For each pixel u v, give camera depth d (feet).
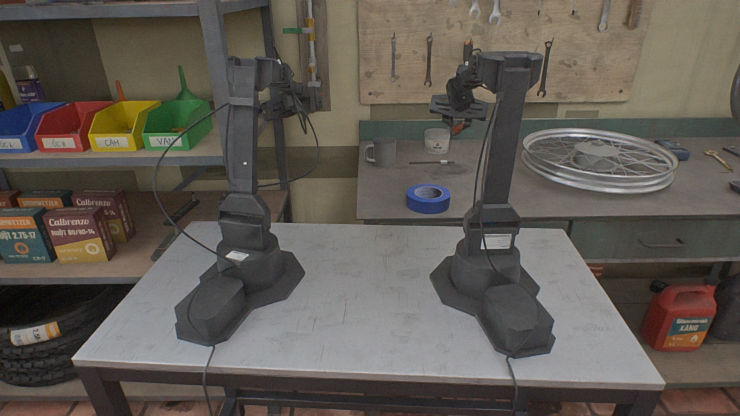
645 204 3.933
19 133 4.145
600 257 4.048
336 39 5.210
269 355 2.358
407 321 2.587
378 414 5.026
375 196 4.143
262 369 2.284
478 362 2.298
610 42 5.182
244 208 2.728
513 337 2.291
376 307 2.703
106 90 5.467
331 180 6.051
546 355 2.335
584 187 4.048
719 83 5.464
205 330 2.401
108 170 5.964
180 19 5.097
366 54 5.234
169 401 5.330
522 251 3.252
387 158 4.735
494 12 4.892
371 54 5.235
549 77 5.367
